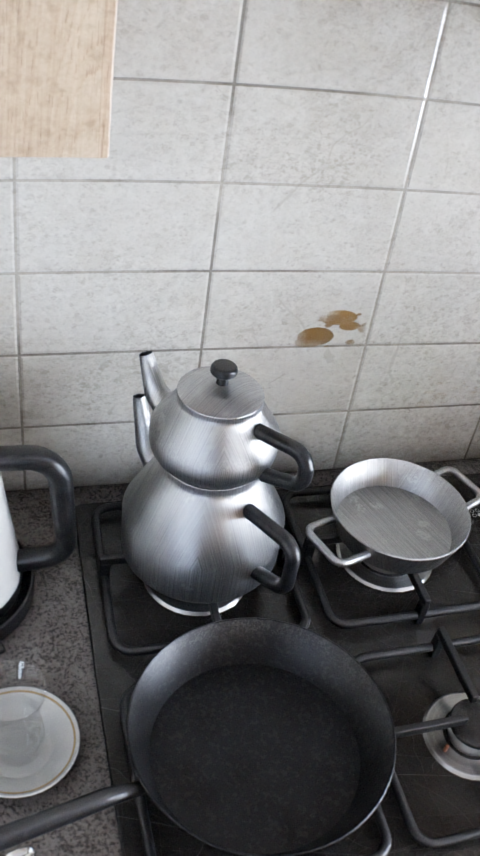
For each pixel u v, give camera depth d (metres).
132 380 0.928
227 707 0.737
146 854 0.649
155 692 0.719
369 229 0.877
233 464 0.743
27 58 0.379
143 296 0.862
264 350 0.947
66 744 0.727
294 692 0.759
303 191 0.830
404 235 0.893
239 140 0.778
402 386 1.036
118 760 0.729
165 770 0.680
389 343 0.986
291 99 0.763
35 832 0.571
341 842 0.694
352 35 0.736
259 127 0.774
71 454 0.974
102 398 0.933
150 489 0.804
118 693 0.785
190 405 0.738
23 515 0.960
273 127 0.777
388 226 0.881
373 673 0.844
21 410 0.916
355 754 0.715
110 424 0.960
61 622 0.849
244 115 0.763
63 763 0.710
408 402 1.057
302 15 0.713
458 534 0.939
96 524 0.934
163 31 0.694
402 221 0.881
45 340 0.866
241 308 0.903
